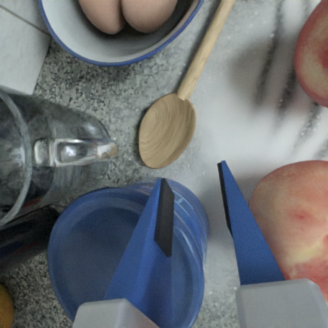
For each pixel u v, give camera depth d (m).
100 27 0.207
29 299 0.311
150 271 0.074
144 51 0.184
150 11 0.181
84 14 0.225
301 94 0.200
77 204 0.160
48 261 0.171
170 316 0.078
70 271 0.170
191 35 0.223
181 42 0.226
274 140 0.209
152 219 0.087
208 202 0.231
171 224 0.097
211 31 0.203
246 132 0.215
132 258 0.073
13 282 0.317
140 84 0.242
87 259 0.165
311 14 0.151
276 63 0.204
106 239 0.159
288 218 0.142
